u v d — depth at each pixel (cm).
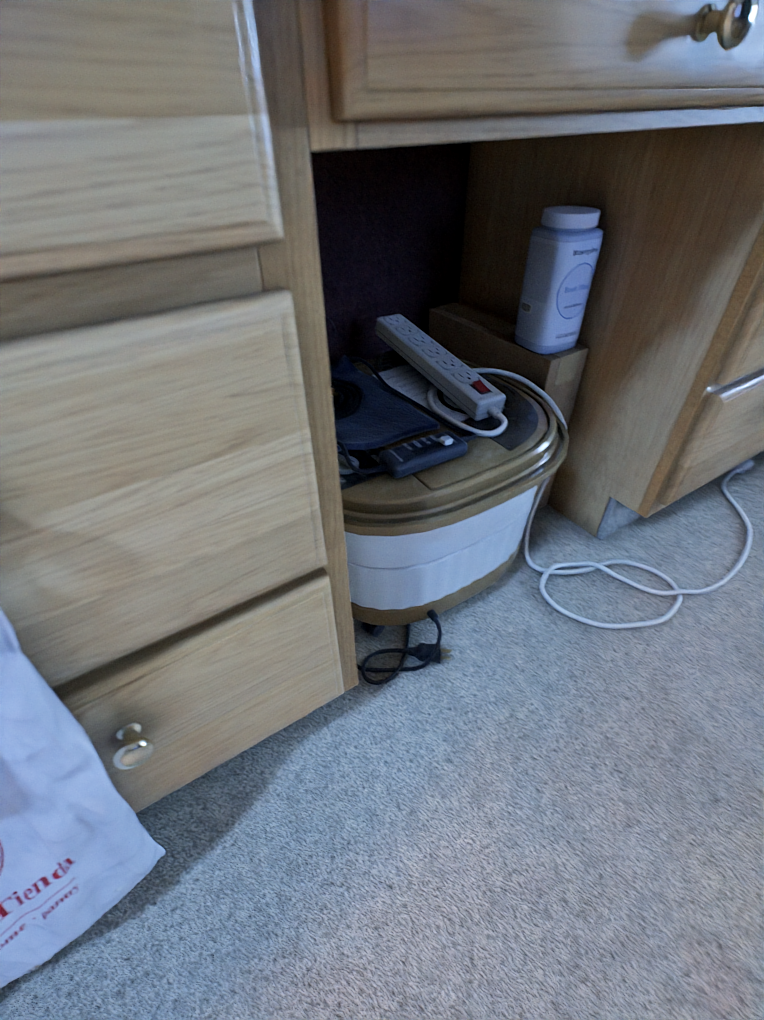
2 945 38.6
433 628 80.5
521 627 80.3
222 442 30.4
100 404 25.4
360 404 71.7
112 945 50.6
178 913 52.5
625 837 57.0
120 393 25.6
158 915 52.4
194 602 36.5
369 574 66.5
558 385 82.7
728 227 59.6
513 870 54.8
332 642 50.1
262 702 48.7
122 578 31.9
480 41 25.6
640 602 83.8
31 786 33.0
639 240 69.0
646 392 76.4
